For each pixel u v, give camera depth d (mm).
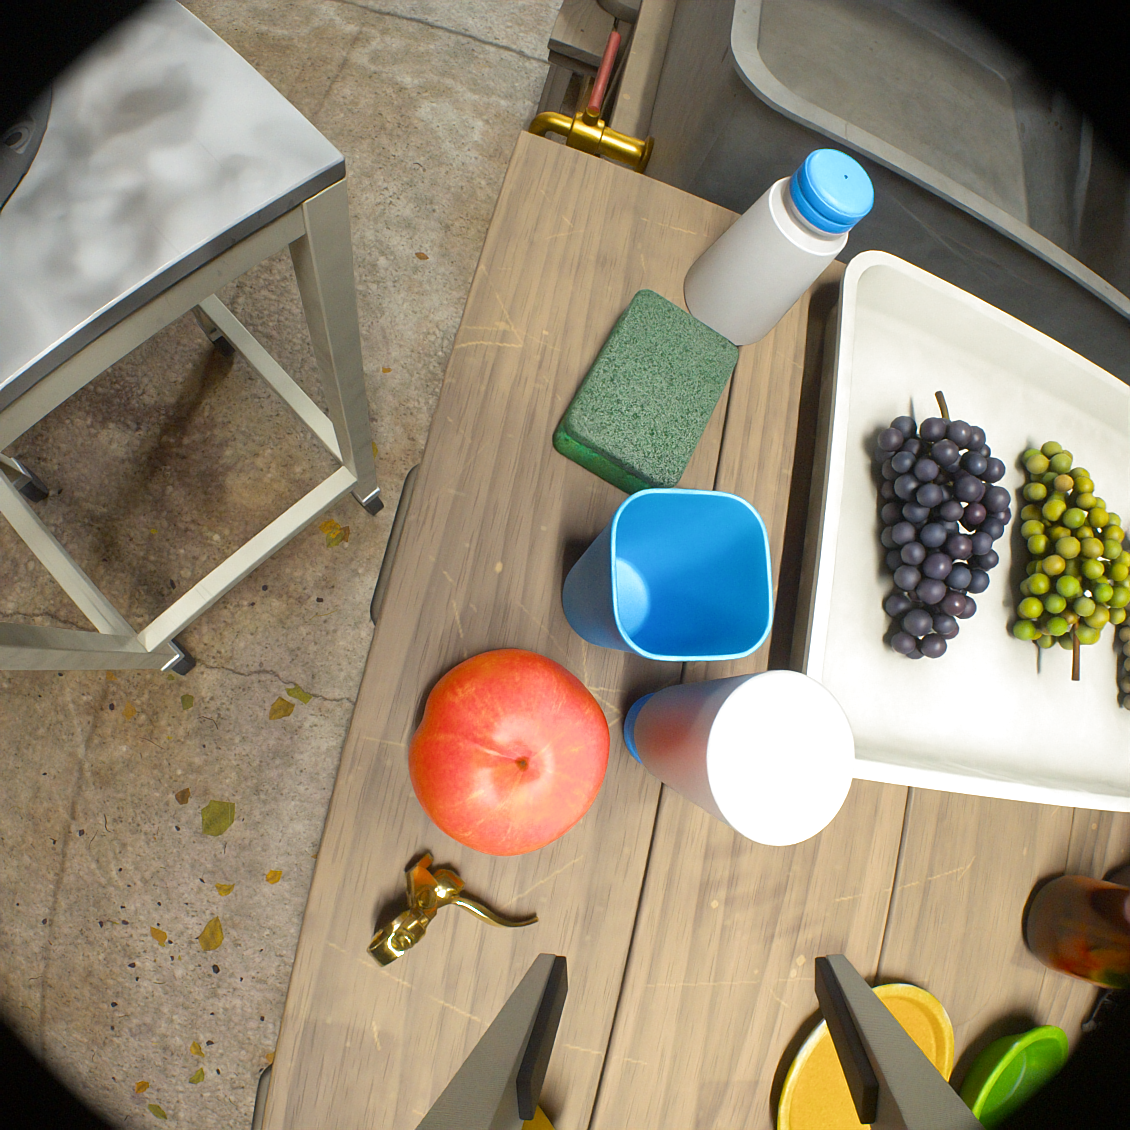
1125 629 400
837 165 258
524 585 309
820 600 304
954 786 310
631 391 303
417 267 1165
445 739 229
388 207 1167
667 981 299
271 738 991
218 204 305
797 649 326
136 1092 846
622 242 351
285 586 1029
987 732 365
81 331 283
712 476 344
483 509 309
